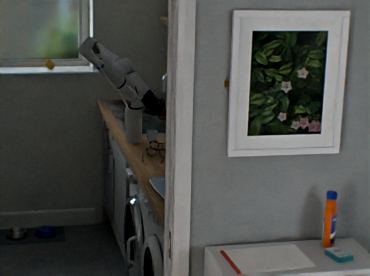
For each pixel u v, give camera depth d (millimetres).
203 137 3232
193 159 3245
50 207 6236
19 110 6010
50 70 6005
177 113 3173
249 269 3109
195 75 3164
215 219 3327
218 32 3141
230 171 3290
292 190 3365
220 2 3114
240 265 3141
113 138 5672
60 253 5789
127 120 5024
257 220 3366
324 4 3200
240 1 3129
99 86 6087
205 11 3111
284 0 3163
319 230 3435
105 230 6209
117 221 5630
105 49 4637
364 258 3247
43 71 5965
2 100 5968
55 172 6178
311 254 3273
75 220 6286
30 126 6055
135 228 4723
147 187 4278
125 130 5313
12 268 5537
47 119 6068
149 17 6038
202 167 3261
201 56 3150
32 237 6039
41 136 6090
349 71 3289
